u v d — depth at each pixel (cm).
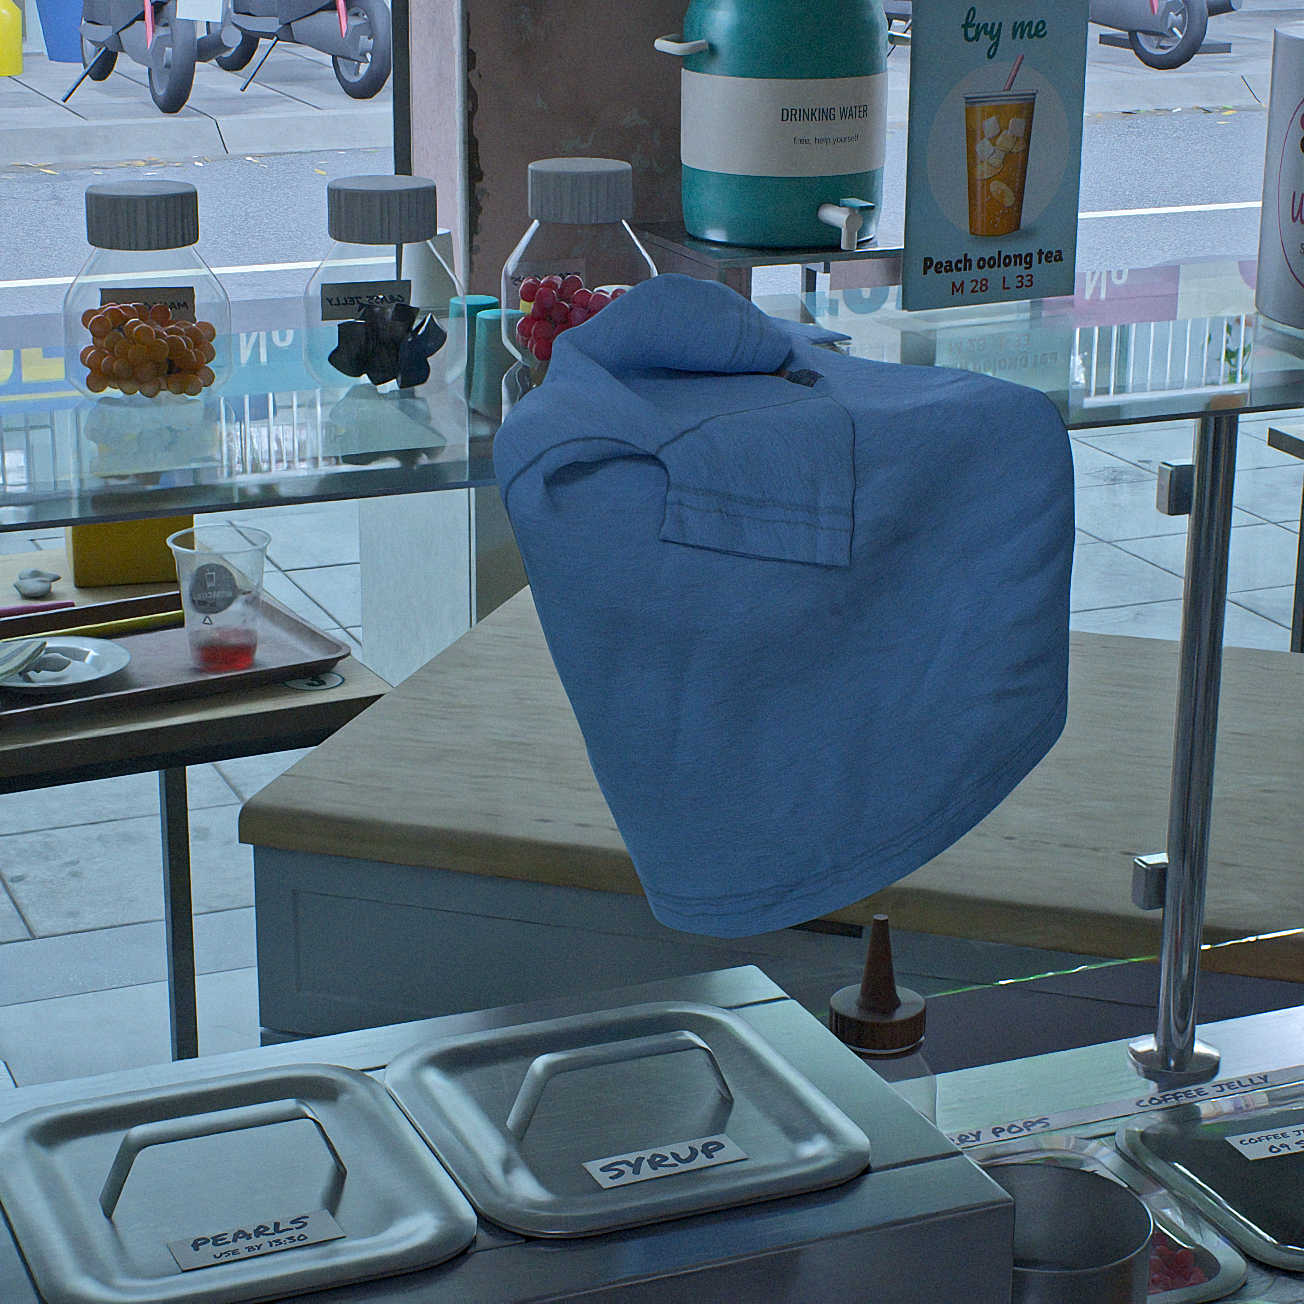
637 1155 113.3
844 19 344.1
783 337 121.5
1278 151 133.3
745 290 381.2
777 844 117.2
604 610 110.0
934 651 118.2
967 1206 110.2
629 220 371.9
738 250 350.4
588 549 108.9
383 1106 116.6
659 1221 108.5
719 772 114.6
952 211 134.5
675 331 118.9
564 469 109.9
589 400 114.0
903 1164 113.5
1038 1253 126.7
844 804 117.7
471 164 361.3
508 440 109.7
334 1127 115.5
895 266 364.4
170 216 115.5
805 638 114.3
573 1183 111.2
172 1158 112.9
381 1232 107.5
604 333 117.9
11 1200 109.0
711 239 354.2
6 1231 107.7
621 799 116.2
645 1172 112.0
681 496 110.8
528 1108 114.6
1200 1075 159.8
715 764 114.4
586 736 115.0
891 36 355.9
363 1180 111.3
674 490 110.7
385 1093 117.7
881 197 357.7
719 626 111.9
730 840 116.6
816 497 113.3
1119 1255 124.3
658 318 118.8
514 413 111.9
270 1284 103.3
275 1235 107.1
